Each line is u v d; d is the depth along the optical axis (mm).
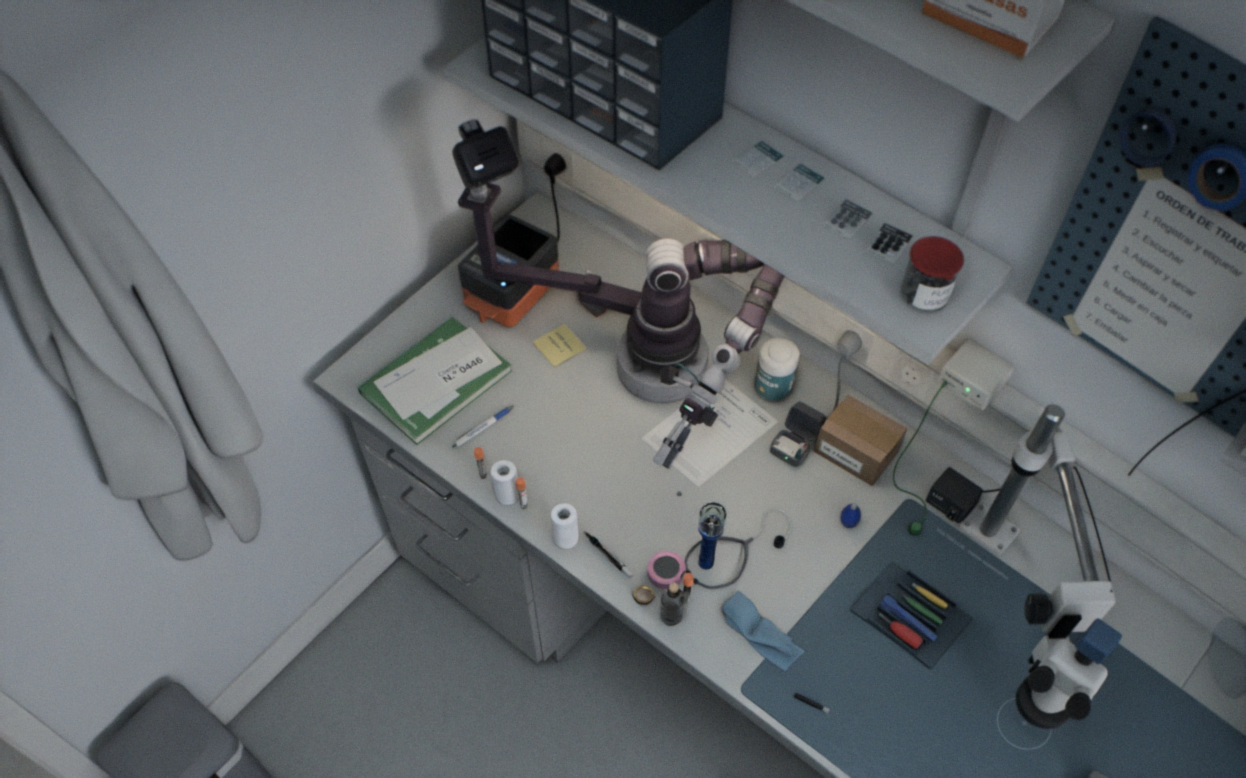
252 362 1905
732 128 1605
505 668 2628
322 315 1967
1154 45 1106
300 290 1880
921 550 1836
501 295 1948
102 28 1277
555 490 1904
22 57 1223
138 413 1632
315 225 1804
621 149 1595
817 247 1515
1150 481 1618
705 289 2038
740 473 1903
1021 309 1557
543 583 2237
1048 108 1278
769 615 1806
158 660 2249
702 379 1744
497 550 2128
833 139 1555
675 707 2579
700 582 1825
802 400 1953
